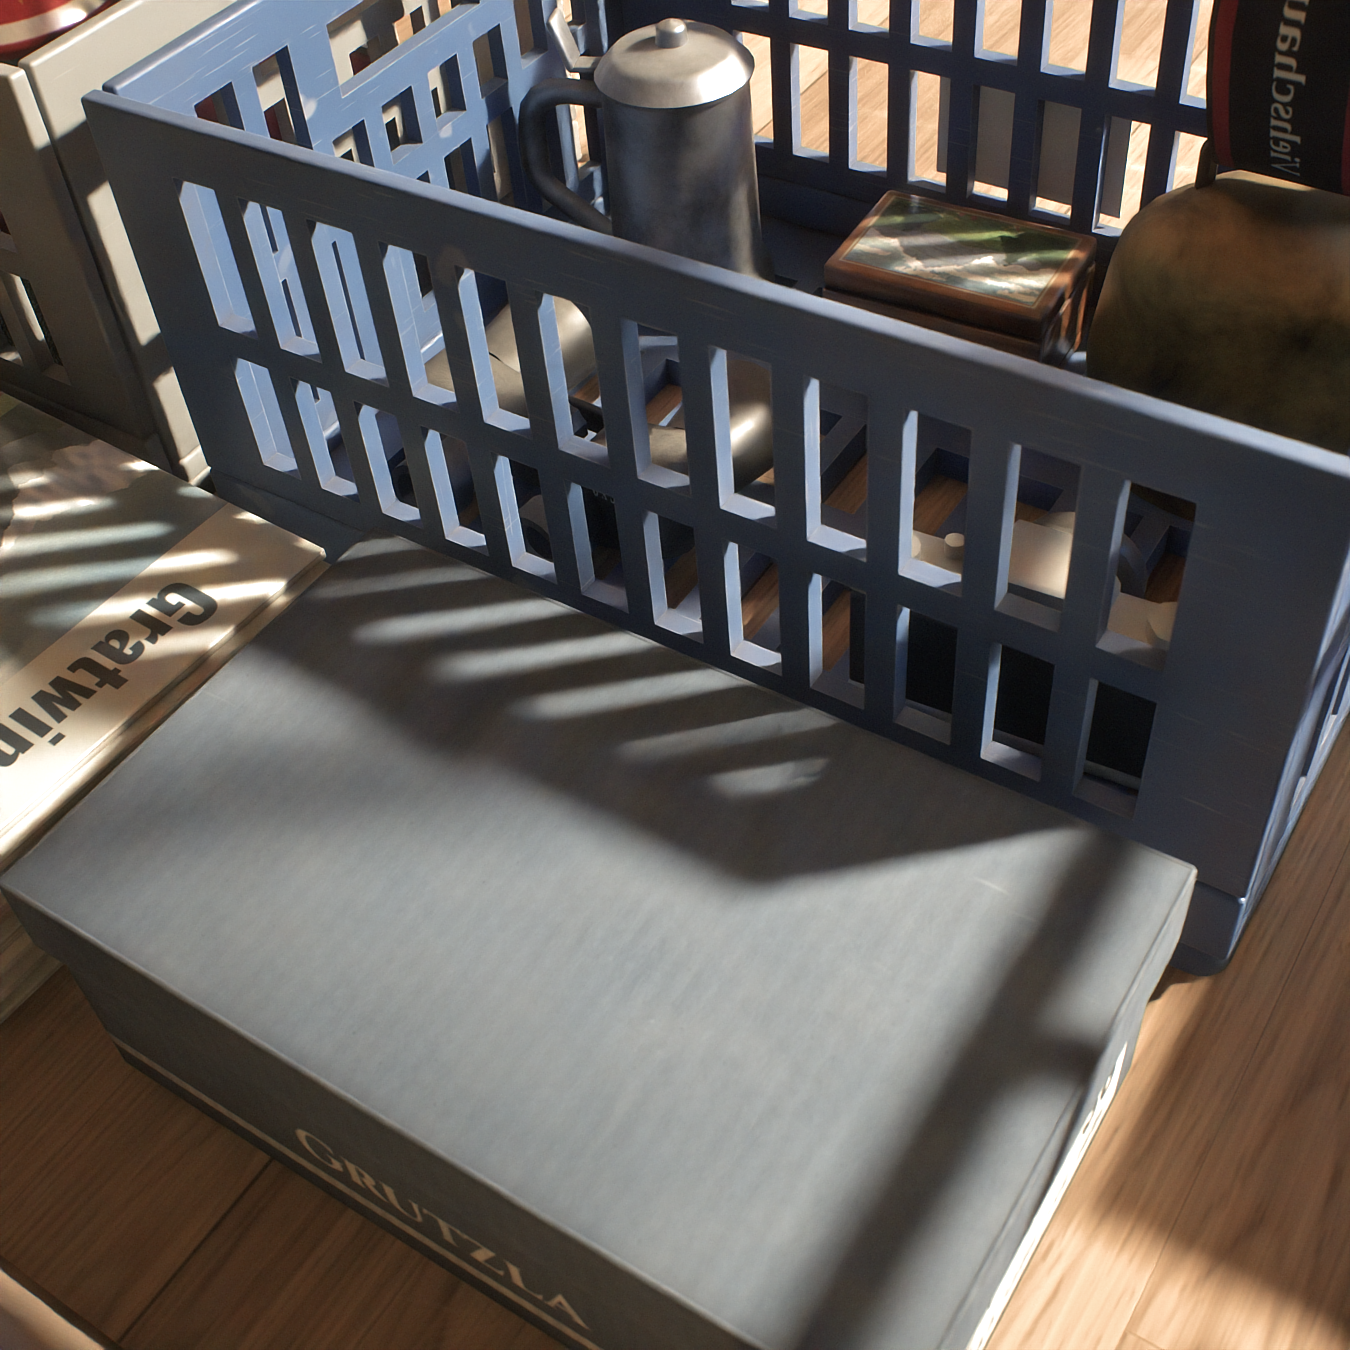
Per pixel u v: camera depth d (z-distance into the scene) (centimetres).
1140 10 109.5
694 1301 41.1
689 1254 41.9
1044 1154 43.0
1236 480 44.0
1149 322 68.1
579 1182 43.5
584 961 48.2
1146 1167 54.5
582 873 50.4
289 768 54.1
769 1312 40.8
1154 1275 52.0
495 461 62.5
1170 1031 57.8
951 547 62.3
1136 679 51.0
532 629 57.6
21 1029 61.5
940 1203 42.4
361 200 56.5
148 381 75.5
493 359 77.0
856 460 80.0
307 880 51.0
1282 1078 56.3
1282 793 52.4
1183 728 51.2
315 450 69.3
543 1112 45.0
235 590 65.2
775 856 50.2
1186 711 50.7
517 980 47.9
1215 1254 52.3
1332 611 45.2
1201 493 44.9
